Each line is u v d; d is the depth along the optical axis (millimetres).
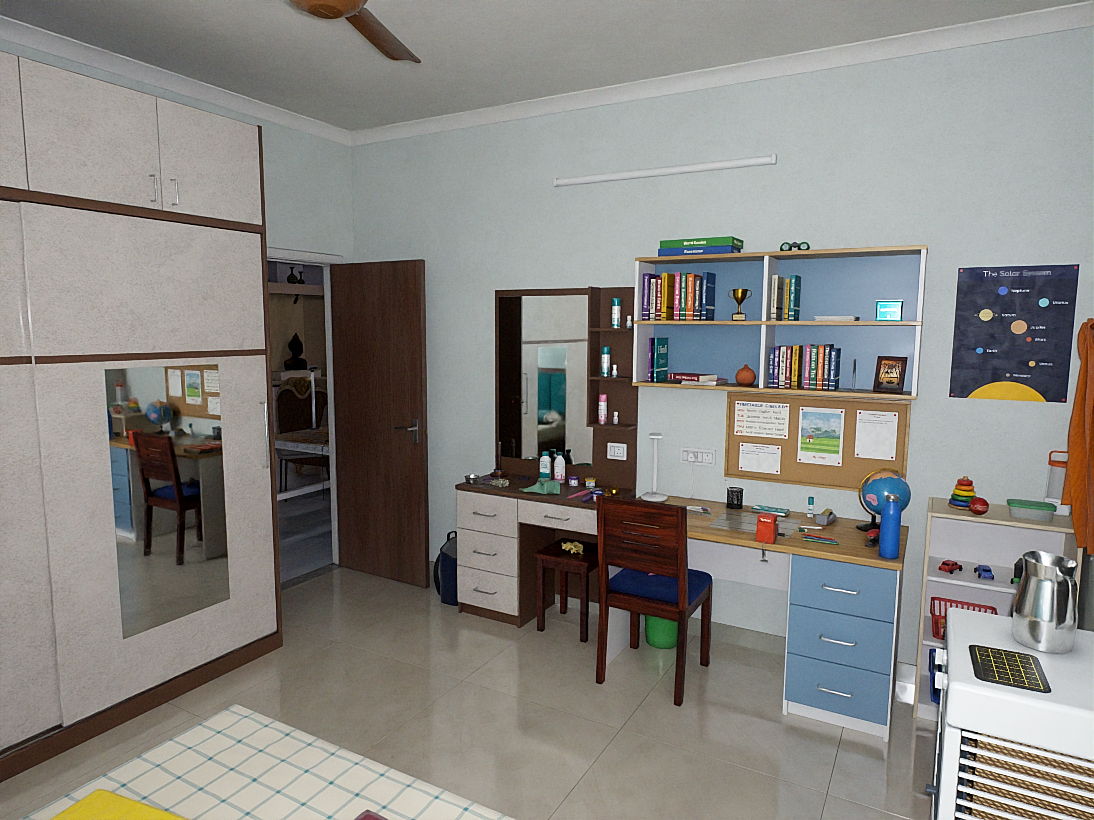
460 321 4302
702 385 3351
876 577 2729
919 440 3131
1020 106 2831
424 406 4233
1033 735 1366
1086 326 2411
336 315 4530
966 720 1421
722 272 3479
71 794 1738
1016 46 2818
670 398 3686
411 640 3660
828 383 3132
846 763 2650
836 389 3176
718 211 3466
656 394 3722
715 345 3533
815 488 3371
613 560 3140
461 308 4289
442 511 4523
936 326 3054
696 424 3631
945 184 2985
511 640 3667
